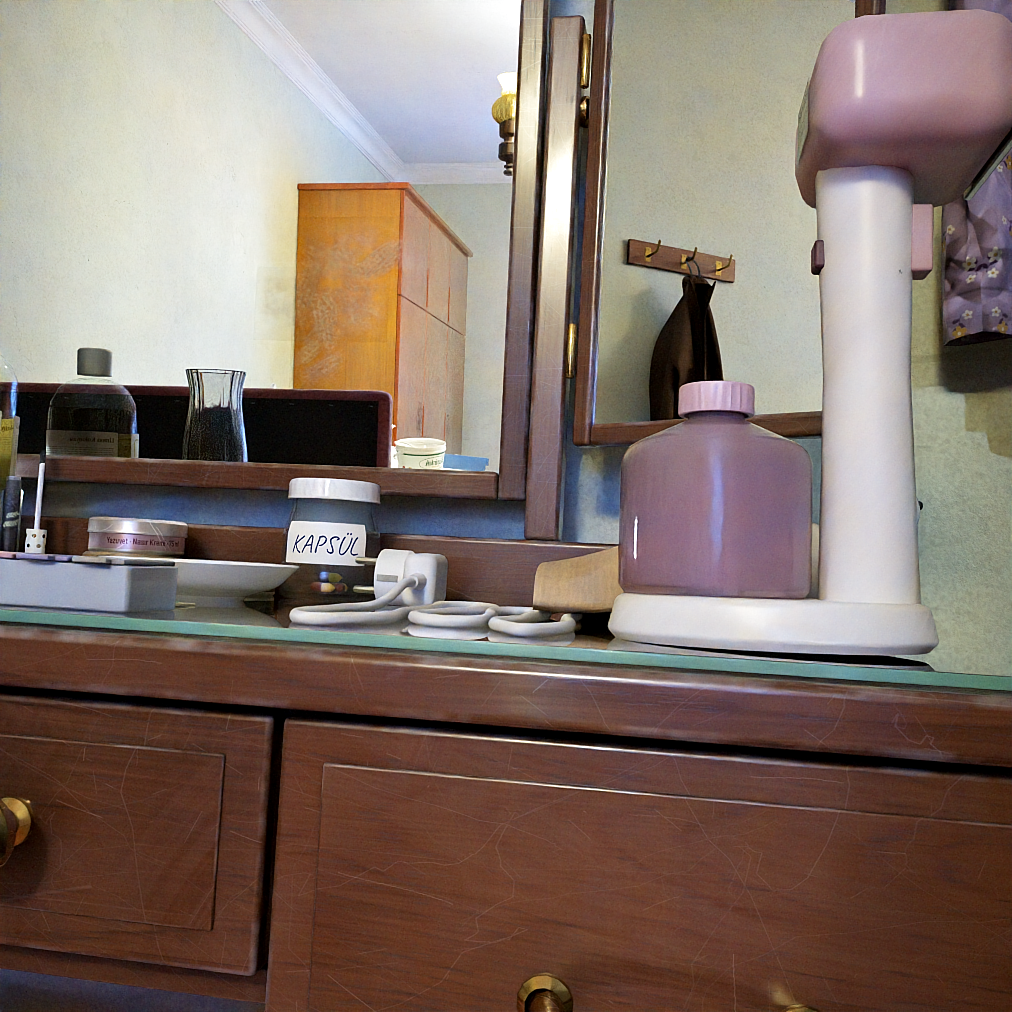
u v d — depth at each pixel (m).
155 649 0.393
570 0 0.877
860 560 0.423
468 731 0.385
